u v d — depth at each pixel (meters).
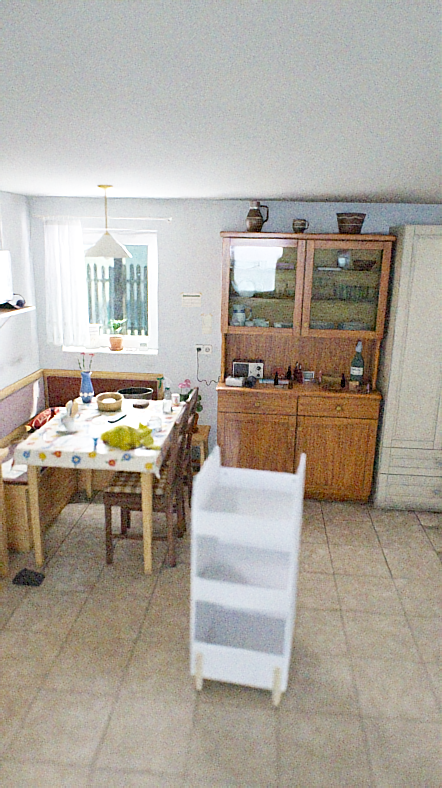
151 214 4.041
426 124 1.387
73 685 2.360
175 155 1.982
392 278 3.766
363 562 3.335
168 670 2.456
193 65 0.971
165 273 4.144
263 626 2.633
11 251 3.850
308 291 3.798
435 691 2.377
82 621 2.758
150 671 2.448
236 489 2.539
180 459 3.410
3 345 3.796
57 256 4.105
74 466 2.960
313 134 1.547
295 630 2.731
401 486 3.907
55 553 3.349
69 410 3.498
